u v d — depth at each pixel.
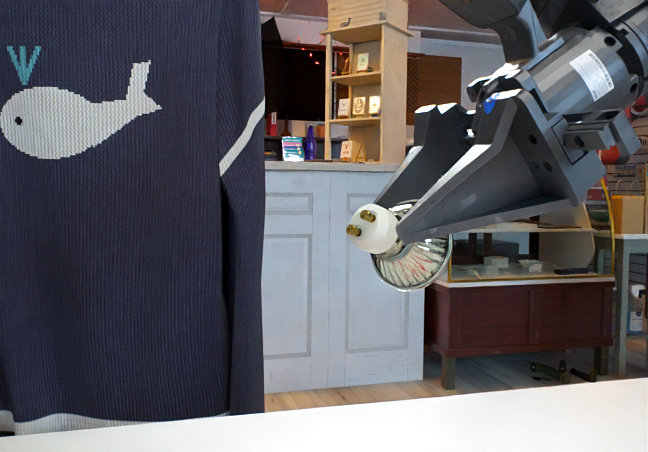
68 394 0.810
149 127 0.775
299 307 2.737
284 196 2.698
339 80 2.993
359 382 2.840
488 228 3.049
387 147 2.843
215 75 0.757
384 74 2.791
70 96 0.761
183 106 0.755
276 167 2.612
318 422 0.442
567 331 2.952
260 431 0.425
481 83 0.329
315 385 2.777
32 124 0.767
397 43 2.891
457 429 0.433
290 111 4.640
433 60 4.956
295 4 4.014
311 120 4.691
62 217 0.777
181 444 0.402
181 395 0.792
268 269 2.687
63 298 0.791
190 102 0.751
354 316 2.816
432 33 4.775
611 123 0.234
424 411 0.467
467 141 0.348
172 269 0.767
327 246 2.760
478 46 5.067
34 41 0.750
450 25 4.535
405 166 0.338
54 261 0.789
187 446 0.399
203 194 0.756
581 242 3.186
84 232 0.775
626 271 3.025
